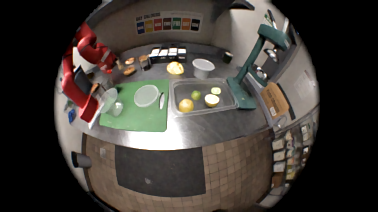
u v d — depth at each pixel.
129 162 0.722
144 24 0.299
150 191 0.528
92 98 0.188
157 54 0.395
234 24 0.319
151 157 0.848
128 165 0.690
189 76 0.404
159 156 0.876
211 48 0.565
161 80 0.354
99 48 0.111
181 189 0.627
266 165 0.708
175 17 0.306
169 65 0.391
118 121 0.224
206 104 0.299
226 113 0.307
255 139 1.086
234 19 0.272
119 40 0.326
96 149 0.590
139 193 0.450
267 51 0.123
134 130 0.221
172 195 0.548
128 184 0.490
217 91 0.325
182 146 0.227
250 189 0.468
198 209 0.378
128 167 0.671
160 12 0.242
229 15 0.250
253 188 0.457
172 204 0.436
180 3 0.194
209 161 0.898
